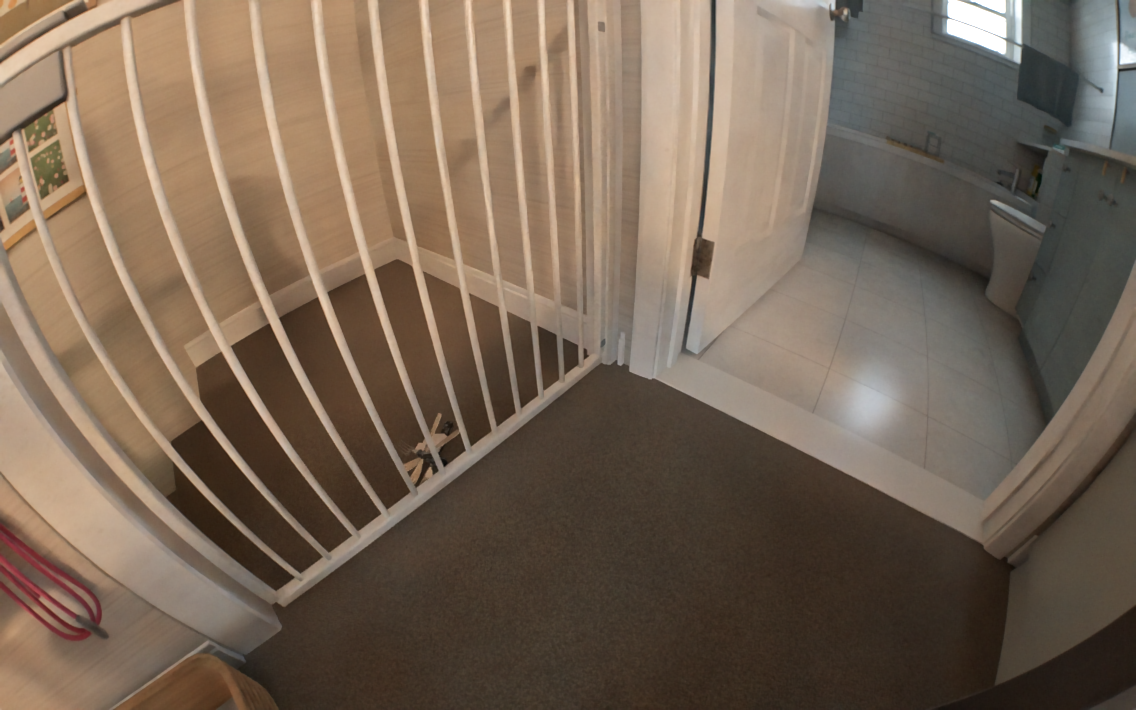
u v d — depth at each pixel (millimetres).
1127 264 247
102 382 746
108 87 457
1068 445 283
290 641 441
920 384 817
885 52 1526
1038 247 822
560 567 573
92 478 206
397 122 1091
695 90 559
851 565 504
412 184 1207
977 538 456
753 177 782
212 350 1064
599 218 697
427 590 540
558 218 863
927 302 1148
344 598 516
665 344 872
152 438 943
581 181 767
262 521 615
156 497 277
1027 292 824
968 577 409
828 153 1727
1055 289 618
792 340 995
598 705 400
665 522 624
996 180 1387
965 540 467
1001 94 1073
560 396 877
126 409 840
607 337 876
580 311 774
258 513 628
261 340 1127
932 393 785
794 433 742
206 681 302
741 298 1018
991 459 587
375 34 296
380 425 513
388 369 976
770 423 770
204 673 300
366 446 777
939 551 471
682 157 620
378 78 327
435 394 897
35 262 449
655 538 602
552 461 740
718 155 667
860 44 1614
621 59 560
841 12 734
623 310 871
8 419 115
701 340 927
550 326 1058
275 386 938
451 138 962
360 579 546
